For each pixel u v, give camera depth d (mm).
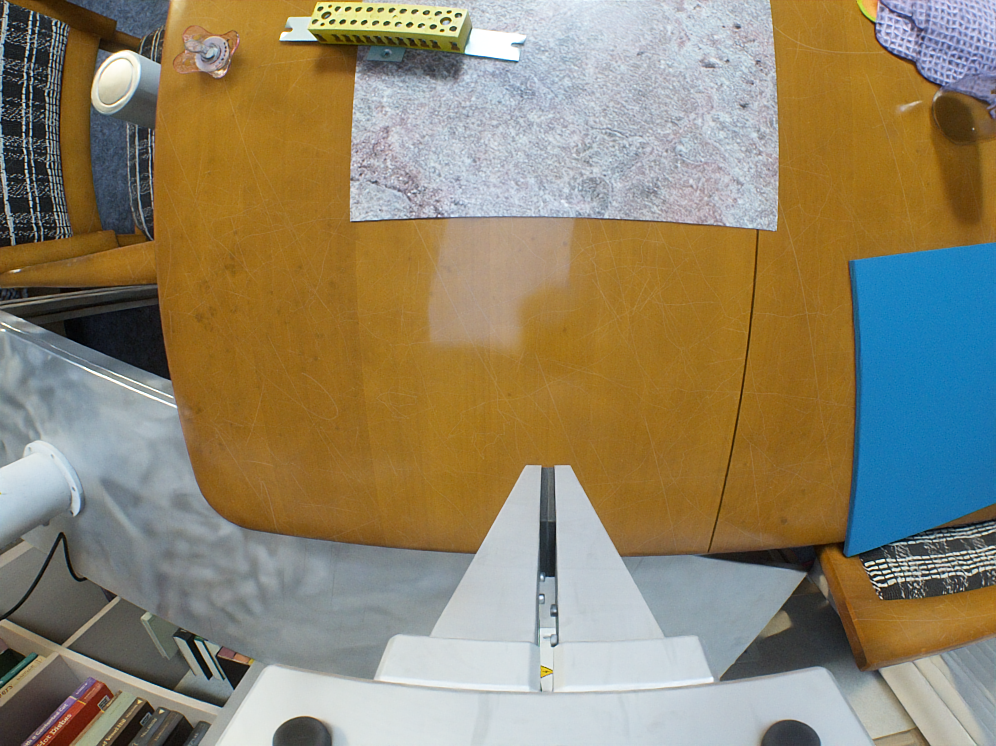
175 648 668
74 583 743
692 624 449
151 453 407
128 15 804
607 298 304
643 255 295
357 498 353
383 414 331
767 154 271
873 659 261
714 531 355
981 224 274
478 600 77
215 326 315
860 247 286
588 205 286
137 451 407
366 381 324
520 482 128
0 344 376
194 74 257
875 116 257
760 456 334
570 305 306
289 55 256
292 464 347
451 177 282
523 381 322
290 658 492
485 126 272
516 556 92
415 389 325
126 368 422
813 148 268
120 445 406
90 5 781
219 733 411
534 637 67
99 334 1087
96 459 414
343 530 364
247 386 329
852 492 340
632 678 54
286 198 287
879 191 274
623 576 84
